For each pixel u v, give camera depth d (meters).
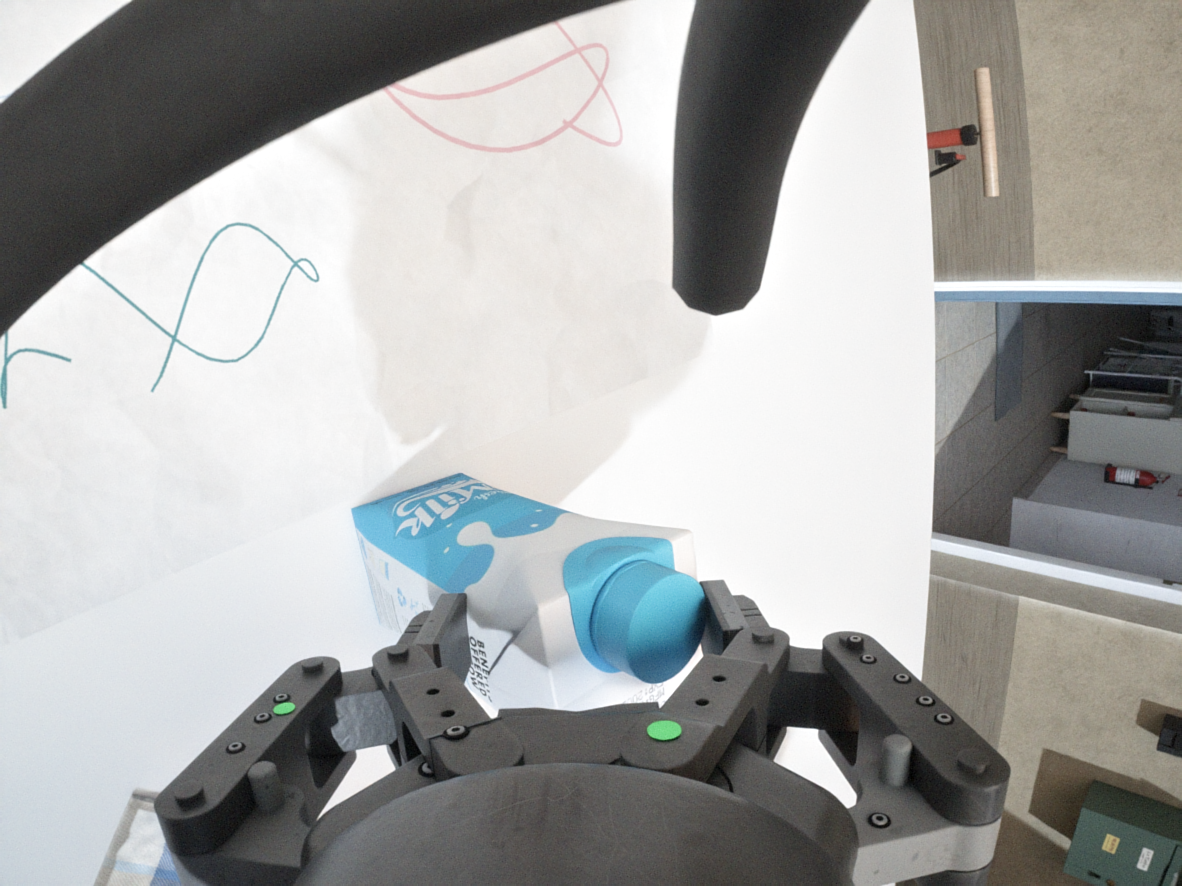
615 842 0.054
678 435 0.385
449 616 0.171
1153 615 1.651
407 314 0.271
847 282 0.488
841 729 0.138
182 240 0.212
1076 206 1.512
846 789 0.613
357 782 0.279
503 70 0.283
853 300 0.496
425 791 0.065
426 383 0.280
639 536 0.193
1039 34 1.439
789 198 0.429
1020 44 1.483
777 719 0.143
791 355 0.449
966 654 2.098
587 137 0.318
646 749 0.096
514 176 0.294
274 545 0.246
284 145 0.229
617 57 0.323
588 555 0.183
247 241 0.226
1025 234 1.634
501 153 0.289
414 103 0.259
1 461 0.182
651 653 0.167
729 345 0.405
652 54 0.338
